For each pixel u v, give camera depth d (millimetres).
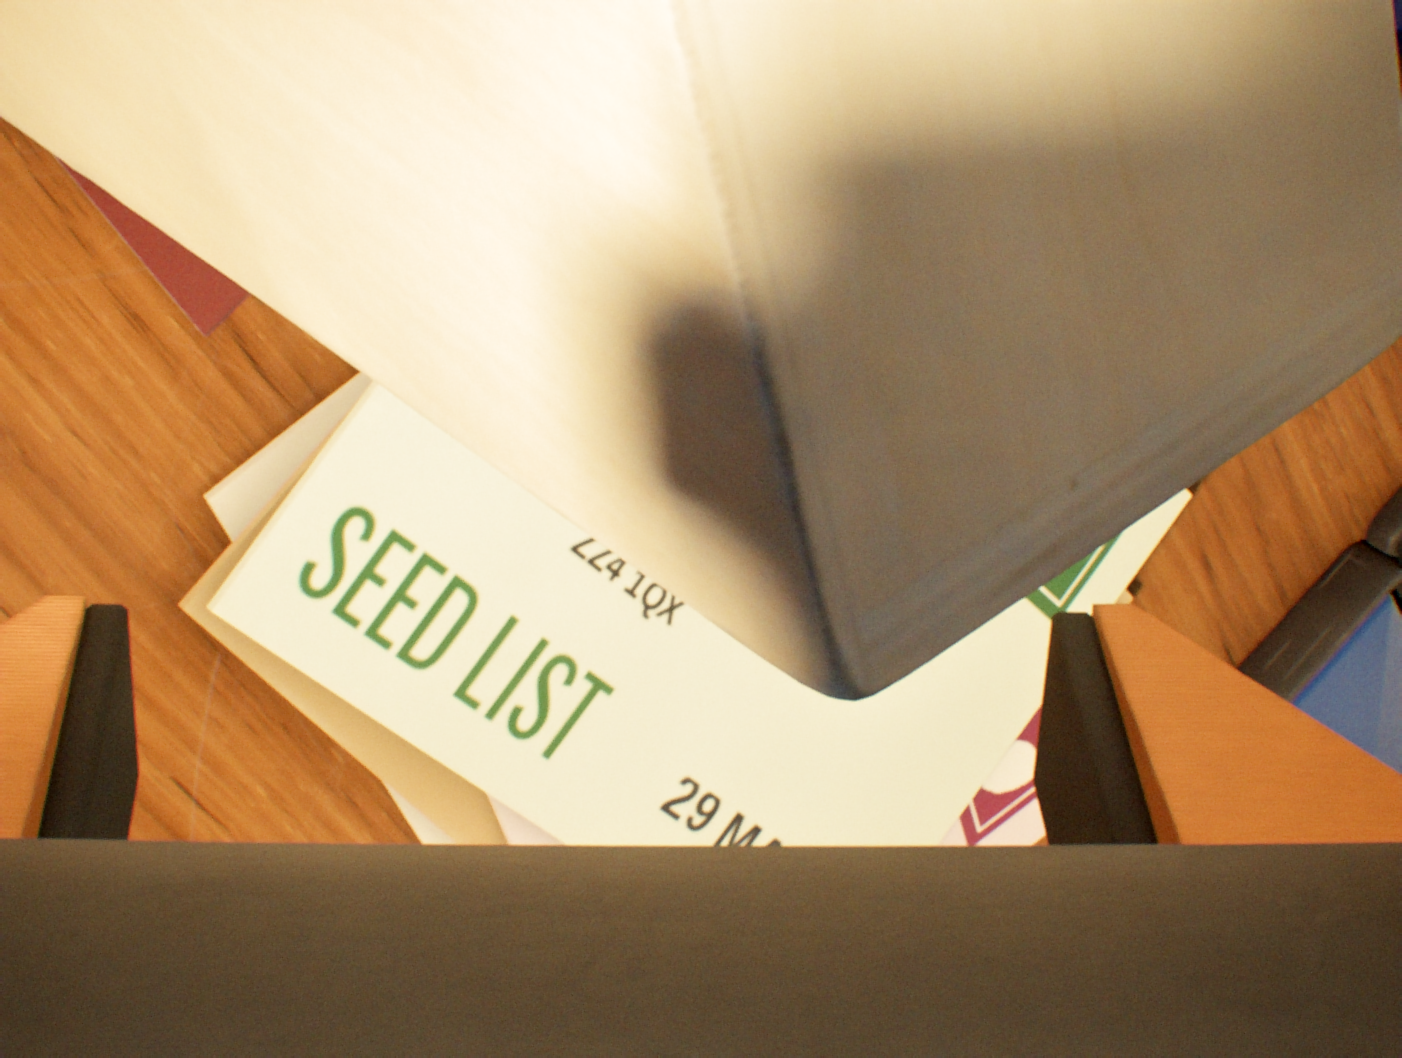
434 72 238
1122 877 52
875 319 222
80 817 131
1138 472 246
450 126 241
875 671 236
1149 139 231
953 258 224
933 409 229
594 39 212
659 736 506
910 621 237
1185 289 240
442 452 457
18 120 343
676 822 516
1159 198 234
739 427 225
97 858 52
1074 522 243
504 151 235
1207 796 132
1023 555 241
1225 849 55
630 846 55
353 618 460
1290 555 605
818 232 215
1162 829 132
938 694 541
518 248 242
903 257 221
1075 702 142
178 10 280
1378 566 606
